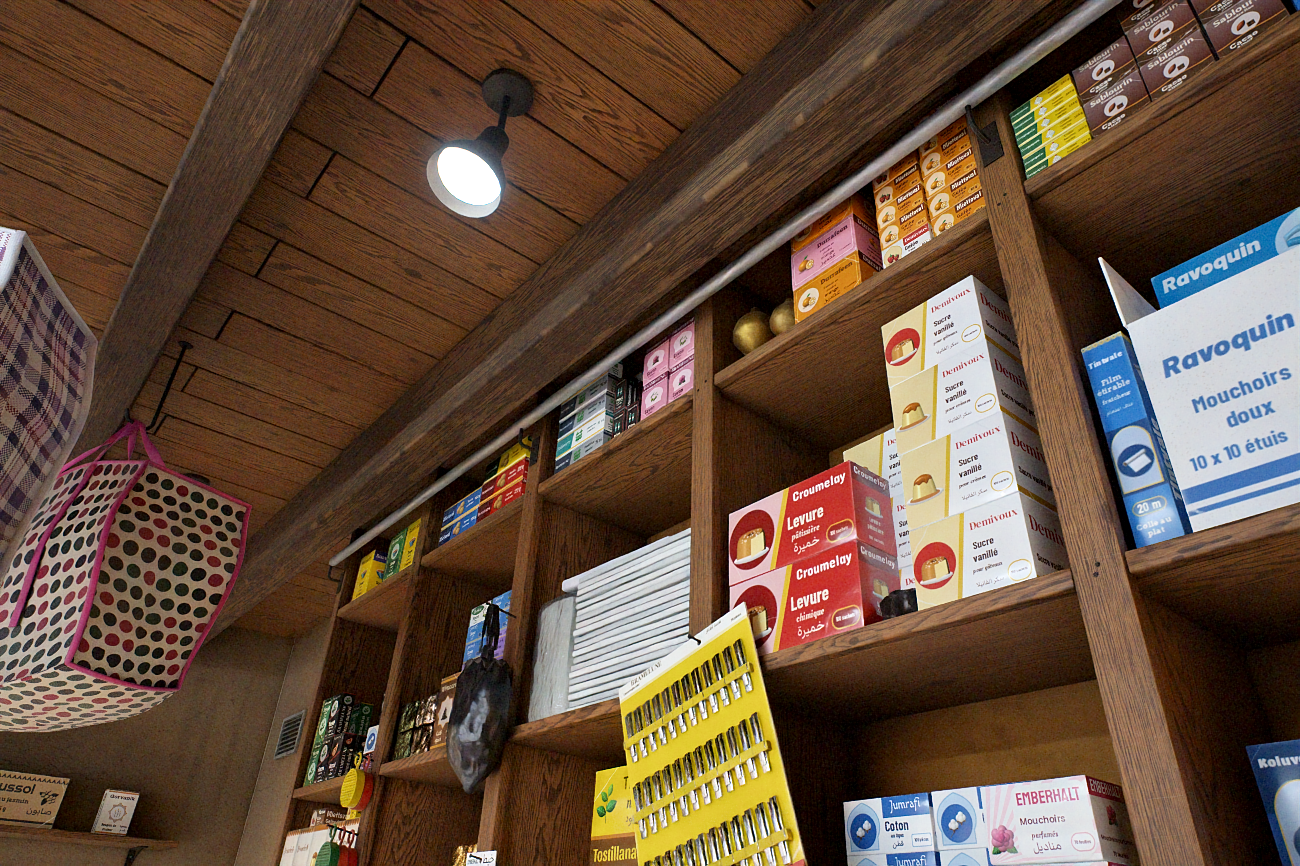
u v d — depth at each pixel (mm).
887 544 1085
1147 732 706
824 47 1117
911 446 1041
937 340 1071
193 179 1226
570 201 1503
